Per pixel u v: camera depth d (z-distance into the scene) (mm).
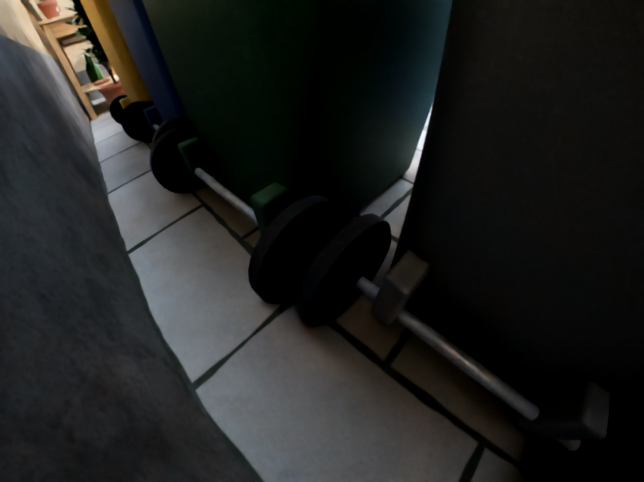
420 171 215
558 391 197
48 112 402
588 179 102
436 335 275
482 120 132
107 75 2024
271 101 240
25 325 104
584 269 130
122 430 129
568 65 78
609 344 136
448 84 139
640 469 98
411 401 311
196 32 233
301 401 310
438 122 165
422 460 256
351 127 327
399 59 306
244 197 521
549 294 164
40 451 63
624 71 61
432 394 317
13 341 87
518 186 140
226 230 533
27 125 250
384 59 280
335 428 287
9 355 79
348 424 291
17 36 376
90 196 456
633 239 95
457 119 146
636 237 93
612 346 134
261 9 158
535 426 196
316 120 264
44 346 111
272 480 237
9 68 237
